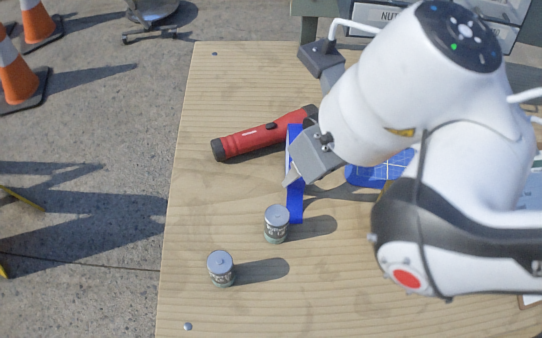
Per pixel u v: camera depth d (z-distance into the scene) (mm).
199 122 721
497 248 208
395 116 299
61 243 1416
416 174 268
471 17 256
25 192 1535
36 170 1601
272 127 659
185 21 2178
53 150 1664
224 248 589
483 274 224
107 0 2342
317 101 754
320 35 2120
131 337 1233
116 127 1741
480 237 216
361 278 565
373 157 369
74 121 1760
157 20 2066
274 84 777
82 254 1397
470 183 249
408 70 263
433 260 241
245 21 2177
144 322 1269
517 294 221
